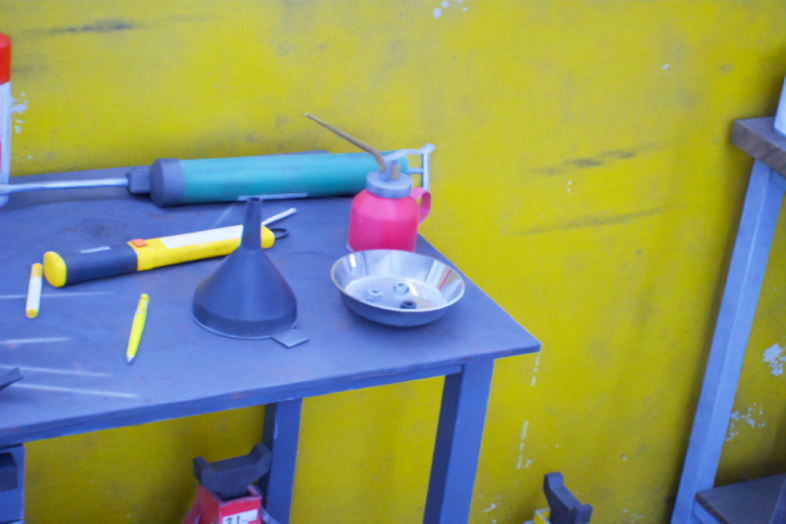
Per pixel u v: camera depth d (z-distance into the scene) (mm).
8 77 1971
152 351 1761
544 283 2636
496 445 2746
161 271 1927
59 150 2150
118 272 1896
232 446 2494
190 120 2218
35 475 2356
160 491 2470
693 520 2919
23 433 1668
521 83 2441
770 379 2986
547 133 2504
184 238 1957
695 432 2865
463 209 2495
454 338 1864
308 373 1758
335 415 2559
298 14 2221
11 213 2017
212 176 2075
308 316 1870
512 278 2600
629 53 2508
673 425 2923
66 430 1690
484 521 2812
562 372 2741
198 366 1745
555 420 2783
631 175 2619
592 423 2827
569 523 2644
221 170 2082
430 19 2320
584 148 2550
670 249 2729
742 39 2599
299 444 2552
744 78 2637
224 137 2253
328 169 2132
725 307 2757
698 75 2590
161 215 2060
